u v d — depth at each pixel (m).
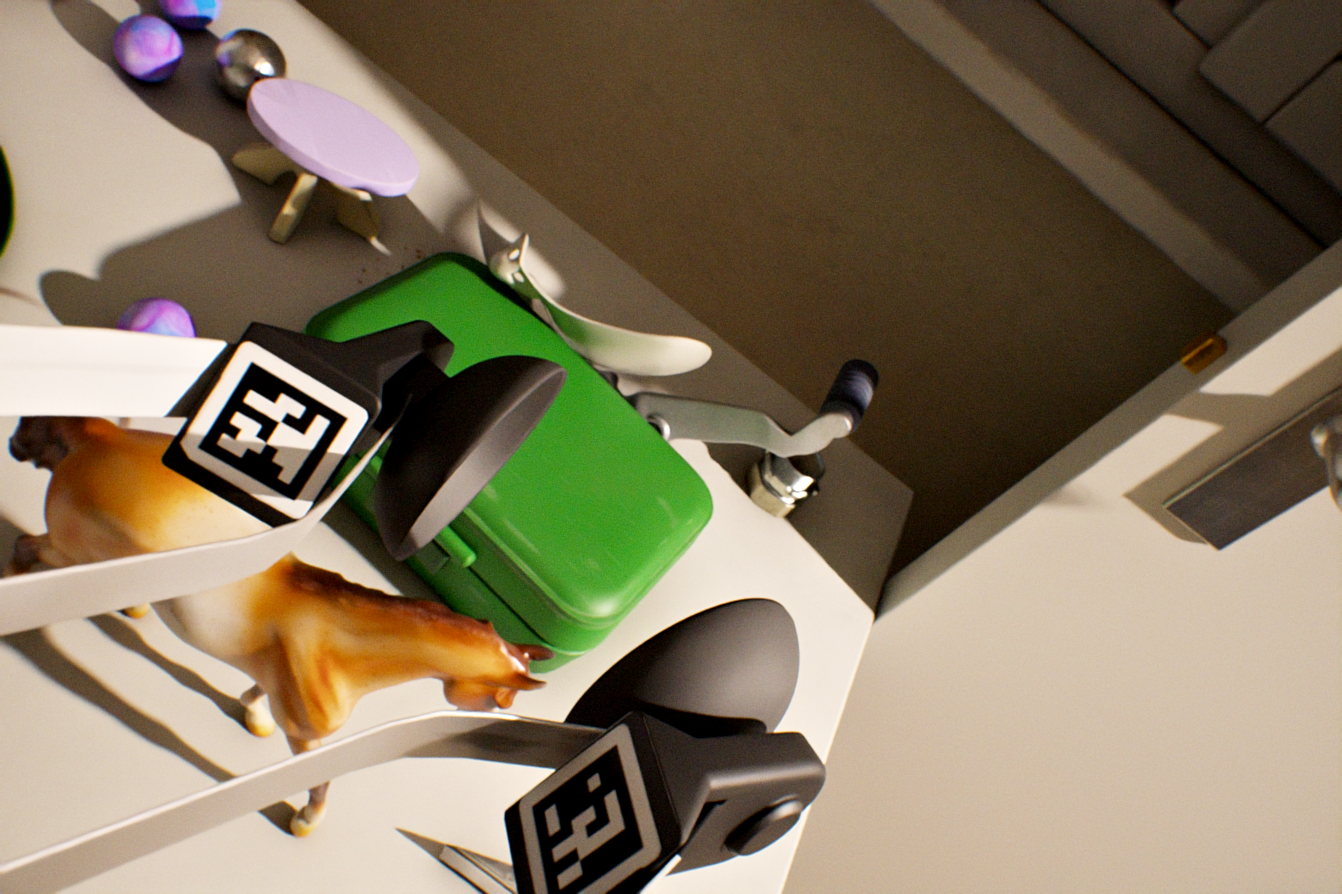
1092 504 0.619
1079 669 0.695
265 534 0.125
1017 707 0.733
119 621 0.478
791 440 0.654
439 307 0.573
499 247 0.635
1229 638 0.642
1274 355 0.534
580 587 0.520
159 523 0.379
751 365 0.809
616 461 0.577
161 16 0.697
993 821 0.810
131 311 0.531
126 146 0.625
